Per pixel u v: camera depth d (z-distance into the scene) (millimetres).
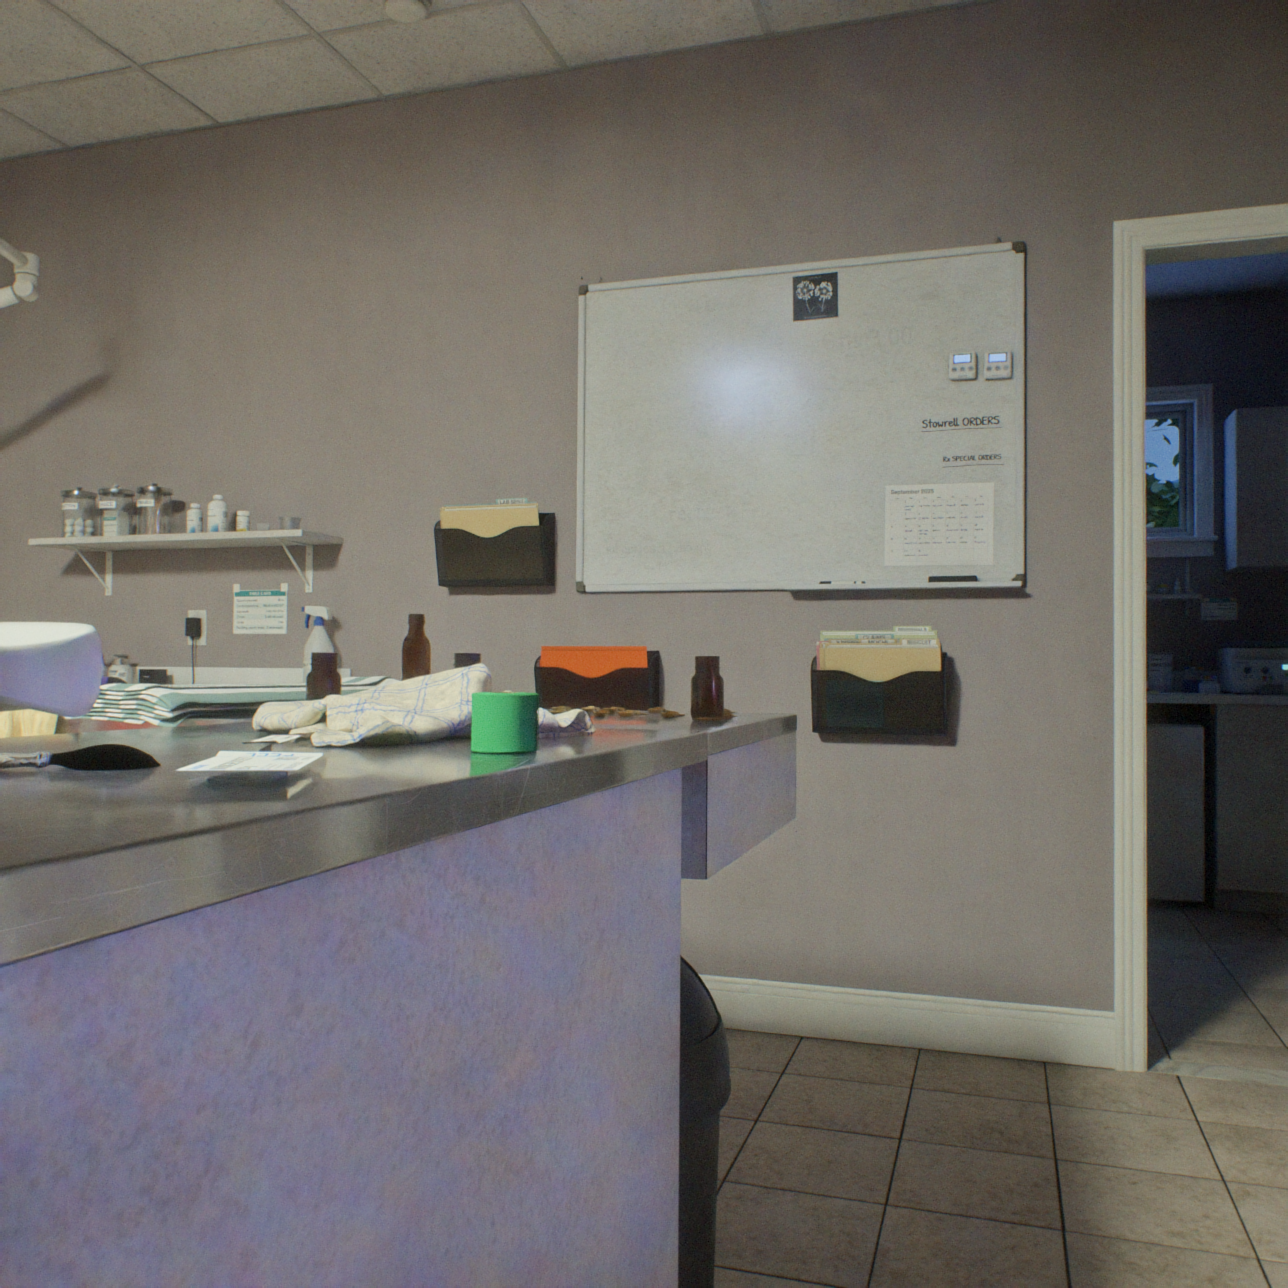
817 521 3091
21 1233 415
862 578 3051
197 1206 506
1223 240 2817
